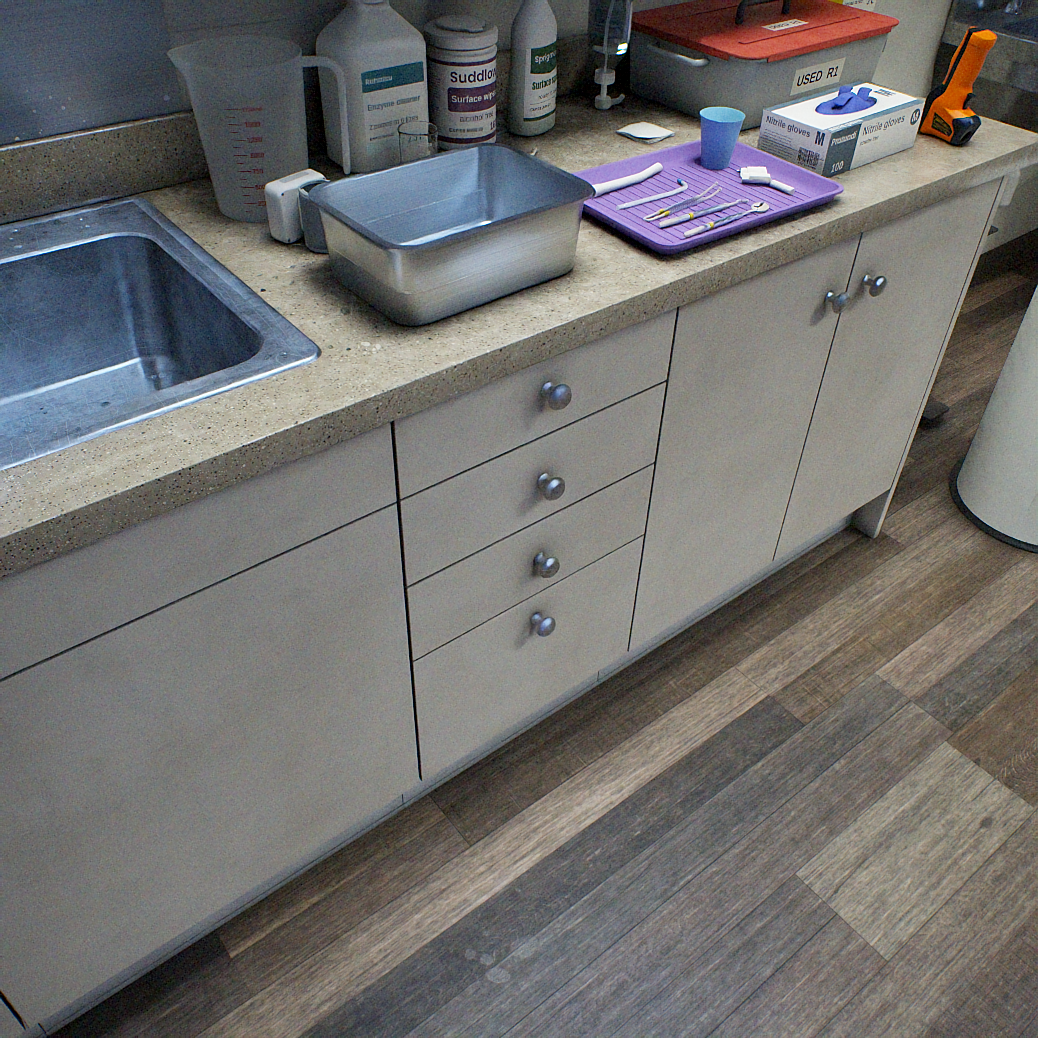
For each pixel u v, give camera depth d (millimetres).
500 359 1036
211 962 1423
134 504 842
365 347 1017
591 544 1432
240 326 1065
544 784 1669
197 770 1144
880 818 1638
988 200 1646
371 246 1013
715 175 1402
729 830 1612
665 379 1323
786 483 1742
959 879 1557
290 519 1022
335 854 1559
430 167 1165
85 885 1128
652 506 1485
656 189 1356
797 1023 1381
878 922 1499
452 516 1190
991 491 2167
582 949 1453
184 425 902
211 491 887
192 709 1083
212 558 983
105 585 917
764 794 1667
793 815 1637
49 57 1160
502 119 1568
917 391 1893
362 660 1231
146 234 1202
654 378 1305
